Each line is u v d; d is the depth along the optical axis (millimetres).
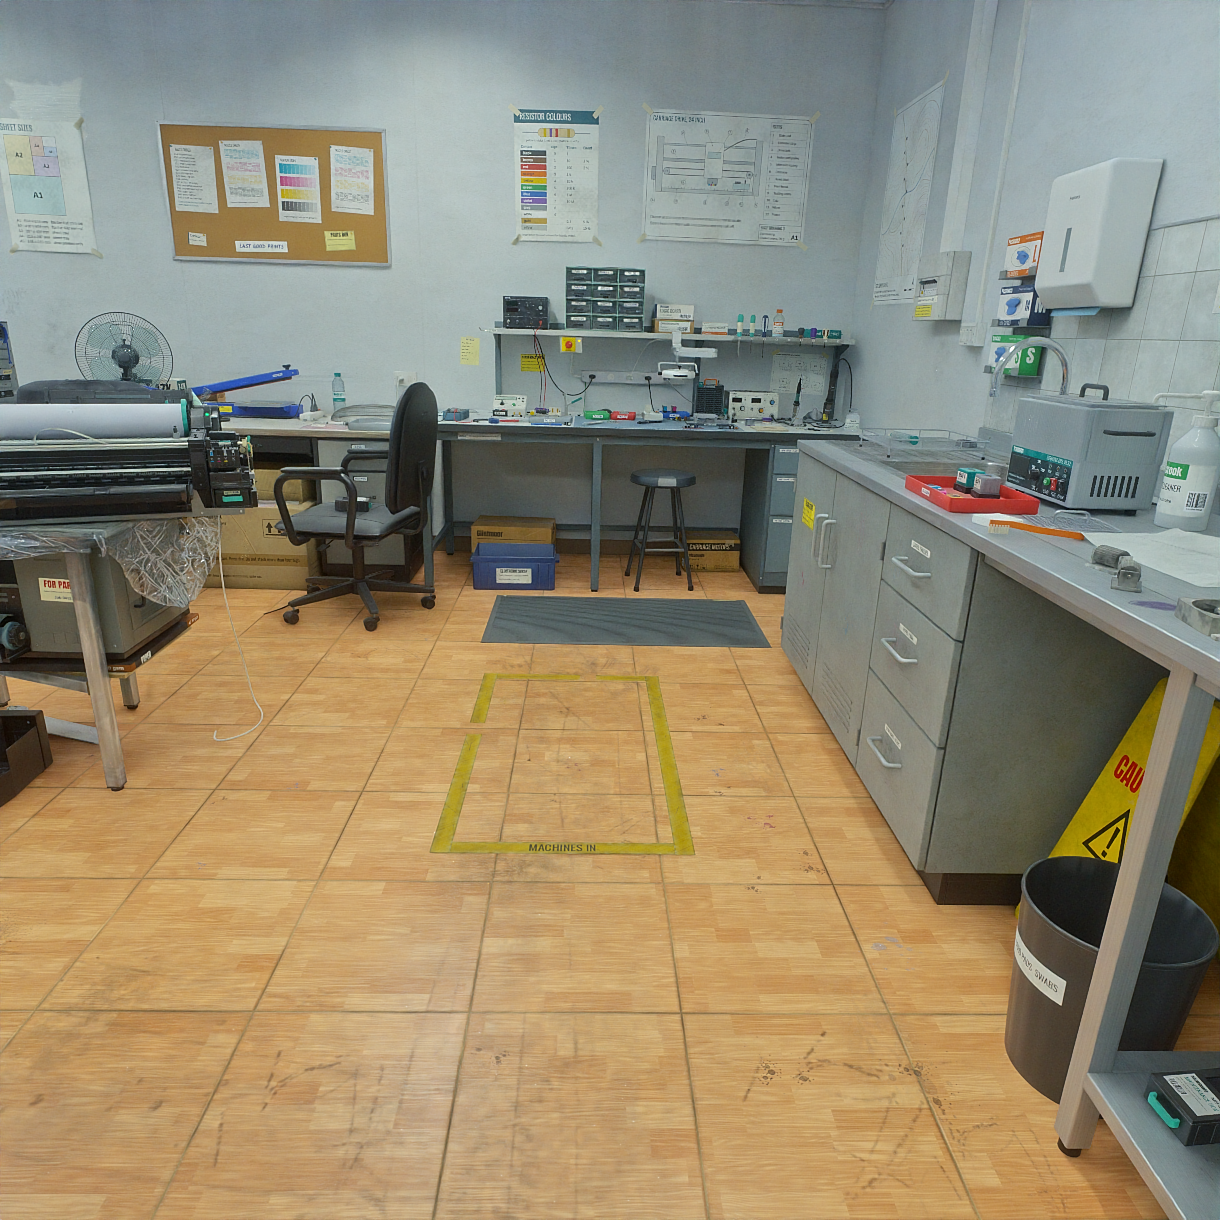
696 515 4856
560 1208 1248
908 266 3737
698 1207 1255
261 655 3274
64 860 2008
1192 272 1968
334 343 4510
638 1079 1467
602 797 2351
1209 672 1005
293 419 4326
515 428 3911
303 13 4036
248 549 4013
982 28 2986
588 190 4306
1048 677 1748
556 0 4045
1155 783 1147
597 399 4637
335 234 4331
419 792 2348
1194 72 1986
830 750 2660
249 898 1896
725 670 3268
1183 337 1994
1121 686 1759
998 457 2670
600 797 2351
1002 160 2879
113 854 2036
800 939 1821
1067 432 1813
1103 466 1781
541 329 4494
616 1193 1272
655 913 1888
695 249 4409
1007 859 1886
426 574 4147
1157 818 1149
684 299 4486
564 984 1675
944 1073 1498
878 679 2160
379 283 4422
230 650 3314
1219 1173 1136
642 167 4282
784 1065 1505
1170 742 1120
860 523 2322
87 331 4460
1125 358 2208
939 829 1857
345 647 3381
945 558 1770
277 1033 1539
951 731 1782
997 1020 1619
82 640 2162
